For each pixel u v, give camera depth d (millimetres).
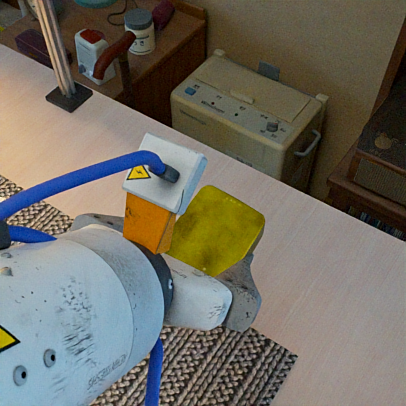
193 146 892
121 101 1326
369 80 1334
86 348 203
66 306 201
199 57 1545
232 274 365
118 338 227
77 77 1333
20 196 223
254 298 338
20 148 894
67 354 192
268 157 1279
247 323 341
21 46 1371
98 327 213
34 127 923
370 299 720
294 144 1272
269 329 695
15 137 909
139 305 247
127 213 304
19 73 1009
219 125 1309
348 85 1383
